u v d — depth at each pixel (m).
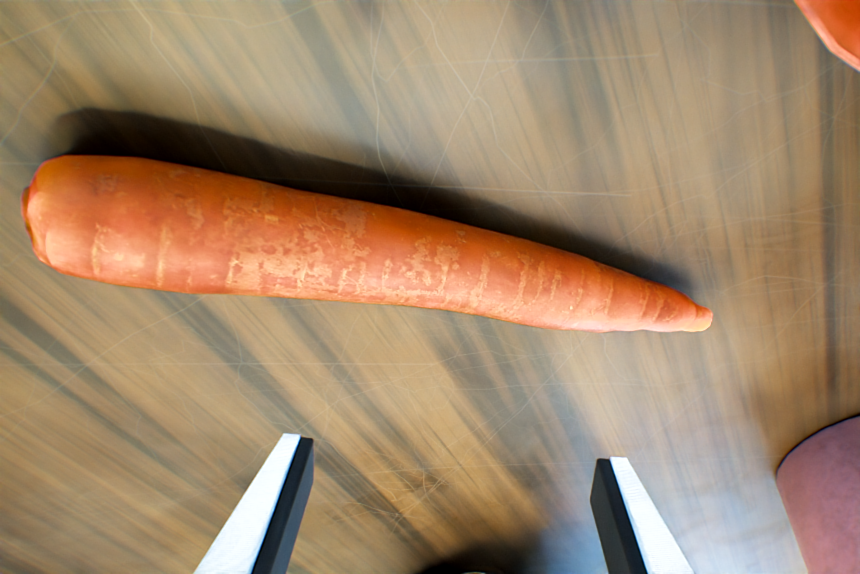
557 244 0.218
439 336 0.238
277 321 0.223
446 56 0.172
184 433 0.254
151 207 0.163
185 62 0.165
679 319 0.225
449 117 0.183
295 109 0.176
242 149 0.182
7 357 0.218
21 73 0.161
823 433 0.308
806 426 0.307
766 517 0.360
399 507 0.307
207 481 0.275
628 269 0.229
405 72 0.173
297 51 0.166
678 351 0.261
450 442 0.280
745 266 0.235
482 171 0.196
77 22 0.155
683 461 0.313
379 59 0.170
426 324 0.233
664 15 0.173
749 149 0.203
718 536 0.367
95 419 0.243
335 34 0.165
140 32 0.159
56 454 0.252
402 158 0.190
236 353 0.230
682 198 0.212
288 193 0.178
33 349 0.218
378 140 0.185
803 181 0.214
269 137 0.180
